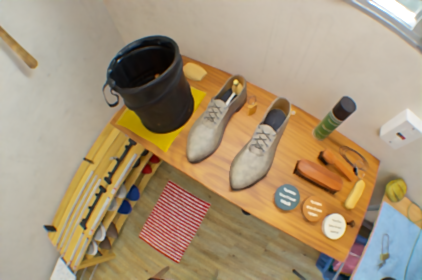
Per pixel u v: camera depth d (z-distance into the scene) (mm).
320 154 557
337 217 501
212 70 659
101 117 938
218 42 535
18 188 548
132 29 649
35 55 395
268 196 541
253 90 635
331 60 385
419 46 218
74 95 688
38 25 332
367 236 1244
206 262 1211
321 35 339
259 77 599
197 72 630
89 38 584
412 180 525
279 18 356
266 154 513
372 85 366
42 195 718
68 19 432
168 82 404
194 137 531
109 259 1117
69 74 600
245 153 515
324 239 507
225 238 1258
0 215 455
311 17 311
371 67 327
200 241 1250
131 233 1251
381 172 627
